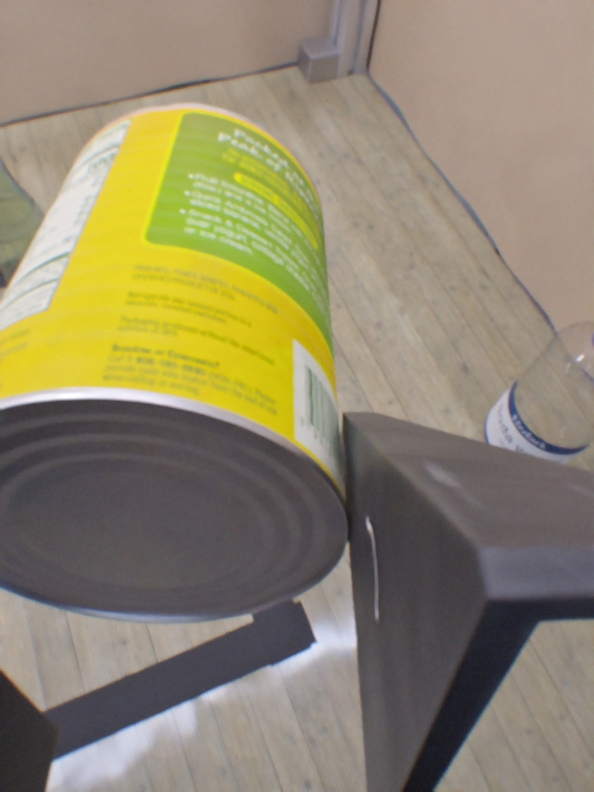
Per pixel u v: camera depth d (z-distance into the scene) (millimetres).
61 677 415
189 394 84
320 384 110
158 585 122
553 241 555
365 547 81
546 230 557
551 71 497
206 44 696
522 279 613
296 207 142
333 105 730
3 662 417
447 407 541
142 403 82
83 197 124
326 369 117
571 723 424
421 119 688
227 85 734
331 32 729
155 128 140
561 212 532
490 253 633
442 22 601
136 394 81
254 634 438
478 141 611
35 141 664
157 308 94
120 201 117
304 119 714
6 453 90
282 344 104
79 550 111
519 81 534
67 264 105
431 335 577
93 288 97
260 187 133
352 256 617
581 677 440
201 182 124
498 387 555
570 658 446
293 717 414
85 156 146
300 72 757
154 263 102
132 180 123
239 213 121
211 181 125
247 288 106
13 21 590
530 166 555
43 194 627
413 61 675
